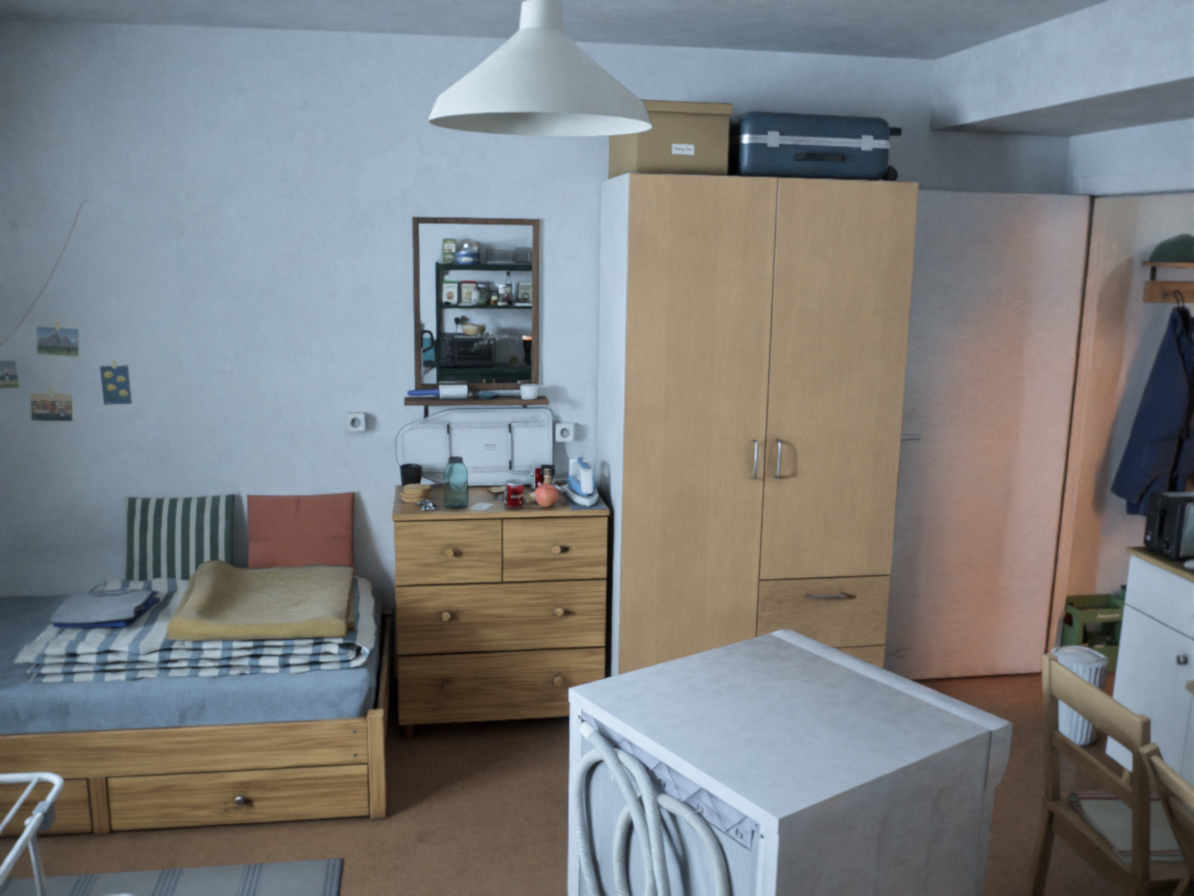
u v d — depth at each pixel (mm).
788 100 4010
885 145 3620
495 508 3717
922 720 2052
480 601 3721
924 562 4284
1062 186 4254
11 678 3136
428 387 3985
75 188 3671
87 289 3742
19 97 3585
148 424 3867
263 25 3611
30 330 3738
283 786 3211
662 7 3251
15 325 3726
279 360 3898
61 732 3082
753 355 3574
